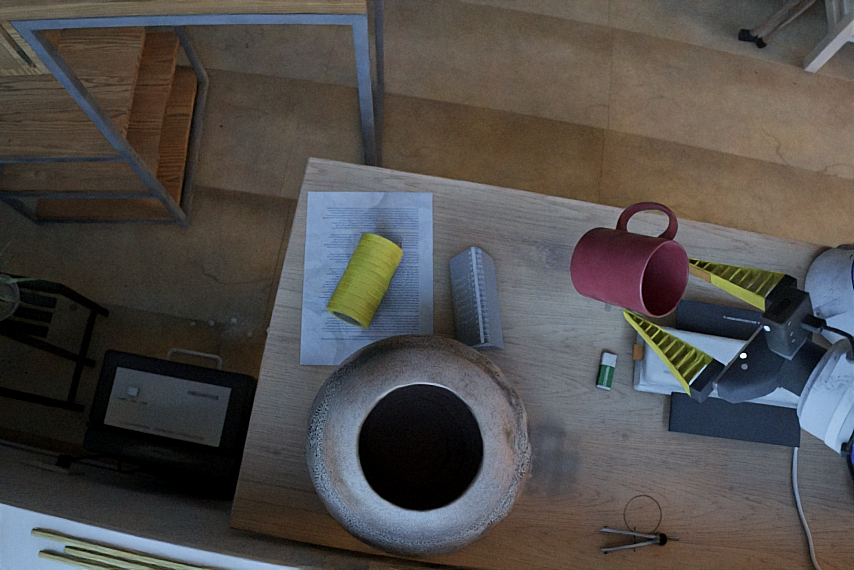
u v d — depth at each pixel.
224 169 1.918
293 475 0.987
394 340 0.861
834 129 2.054
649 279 0.712
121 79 1.457
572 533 0.979
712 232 1.125
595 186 1.952
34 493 0.941
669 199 1.951
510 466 0.795
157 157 1.650
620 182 1.959
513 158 1.965
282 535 0.962
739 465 1.016
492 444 0.787
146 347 1.765
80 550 0.697
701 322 1.048
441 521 0.764
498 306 1.069
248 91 1.993
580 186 1.950
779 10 1.936
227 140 1.944
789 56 2.126
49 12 0.936
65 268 1.816
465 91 2.022
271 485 0.981
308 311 1.056
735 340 1.002
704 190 1.966
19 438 1.679
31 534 0.698
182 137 1.870
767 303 0.606
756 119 2.047
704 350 0.992
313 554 0.924
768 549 0.980
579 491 0.997
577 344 1.061
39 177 1.617
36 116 1.424
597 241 0.689
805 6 1.899
